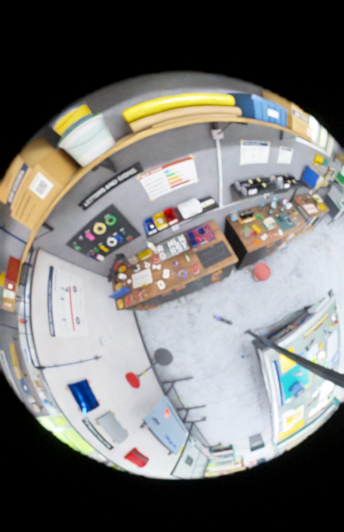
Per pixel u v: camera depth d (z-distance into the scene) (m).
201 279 1.736
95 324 1.415
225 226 1.902
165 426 0.820
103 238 1.293
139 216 1.244
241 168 0.960
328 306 0.938
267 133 0.467
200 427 1.426
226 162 0.878
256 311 2.032
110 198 0.897
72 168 0.394
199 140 0.627
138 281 1.711
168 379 2.019
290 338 1.048
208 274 1.634
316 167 0.677
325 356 0.717
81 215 0.882
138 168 0.746
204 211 1.230
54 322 0.809
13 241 0.425
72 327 1.027
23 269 0.796
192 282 1.713
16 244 0.489
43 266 0.855
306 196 1.399
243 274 2.270
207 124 0.473
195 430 1.402
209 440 1.147
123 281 1.774
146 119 0.248
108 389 0.968
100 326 1.488
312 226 1.885
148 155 0.668
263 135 0.508
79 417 0.324
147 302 1.881
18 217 0.233
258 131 0.475
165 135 0.535
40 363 0.397
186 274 1.562
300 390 0.661
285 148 0.587
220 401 1.635
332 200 1.233
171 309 2.414
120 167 0.674
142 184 0.909
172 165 0.821
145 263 1.739
